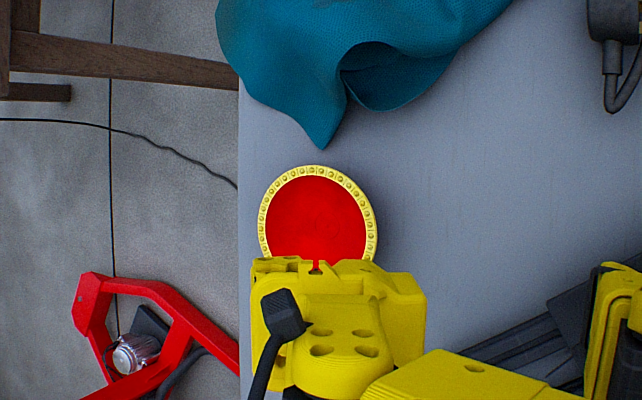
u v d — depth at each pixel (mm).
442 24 284
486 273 315
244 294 400
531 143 294
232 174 1321
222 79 1111
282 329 123
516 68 292
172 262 1452
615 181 274
